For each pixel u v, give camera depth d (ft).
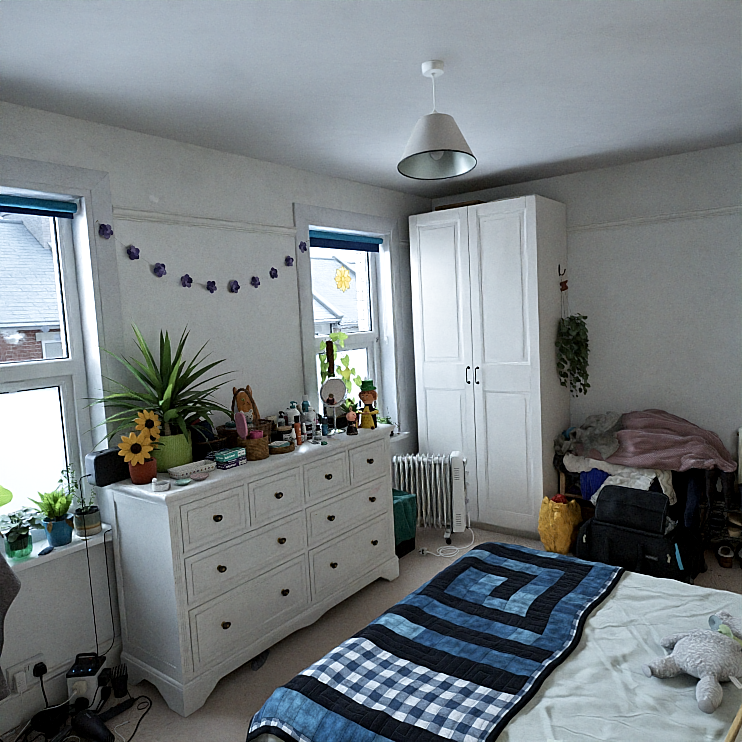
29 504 8.820
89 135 8.869
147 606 8.582
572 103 9.169
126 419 9.055
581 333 13.664
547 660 5.906
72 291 9.116
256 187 11.460
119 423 9.255
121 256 9.302
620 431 12.710
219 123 9.272
